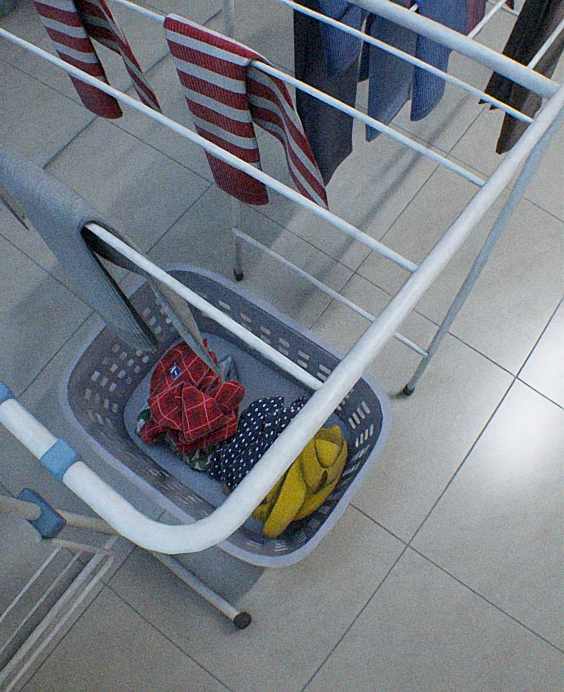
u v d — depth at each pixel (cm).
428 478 122.0
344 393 26.9
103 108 59.0
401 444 125.0
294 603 113.7
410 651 109.0
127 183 153.7
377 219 146.2
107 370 119.6
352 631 111.1
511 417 126.0
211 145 34.8
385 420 103.4
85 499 23.3
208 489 122.7
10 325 139.4
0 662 110.0
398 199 148.2
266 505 104.4
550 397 127.3
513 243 142.3
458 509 119.2
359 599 113.4
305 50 77.6
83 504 122.6
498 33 171.2
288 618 112.6
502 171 35.5
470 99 160.5
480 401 127.7
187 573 112.6
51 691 107.8
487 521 118.0
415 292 29.9
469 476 121.7
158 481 108.8
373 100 99.2
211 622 112.8
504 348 132.1
